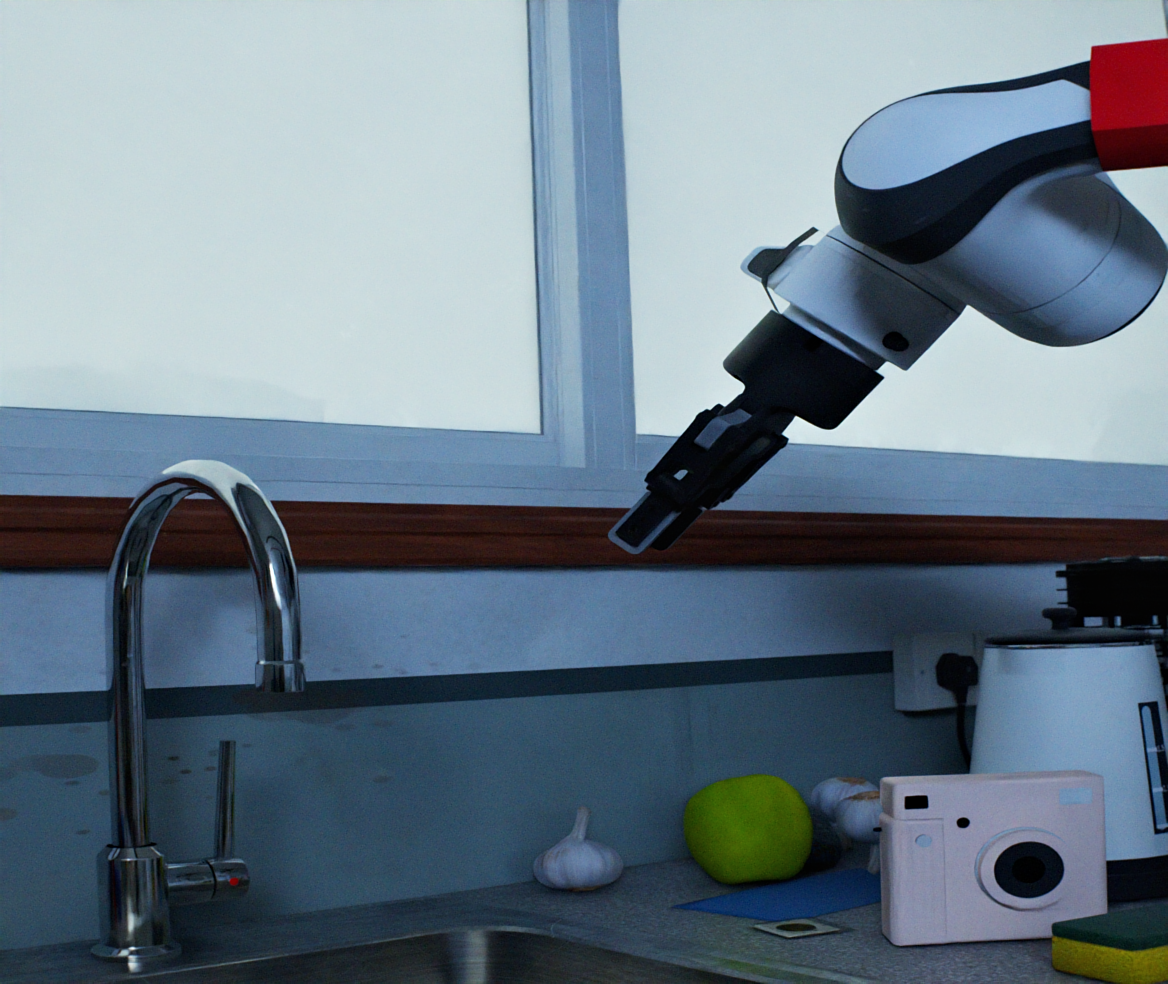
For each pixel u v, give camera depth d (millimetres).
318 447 1258
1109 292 775
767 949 985
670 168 1471
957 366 1688
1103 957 863
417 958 1051
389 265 1323
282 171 1271
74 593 1078
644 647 1367
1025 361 1759
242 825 1135
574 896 1187
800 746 1465
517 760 1280
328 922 1091
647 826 1352
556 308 1403
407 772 1219
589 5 1418
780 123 1564
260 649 850
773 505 1474
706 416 854
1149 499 1836
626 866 1335
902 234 735
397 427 1313
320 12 1304
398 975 1040
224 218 1237
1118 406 1858
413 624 1235
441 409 1341
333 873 1174
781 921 1066
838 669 1503
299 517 1166
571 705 1316
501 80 1408
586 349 1381
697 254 1481
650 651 1371
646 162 1454
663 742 1370
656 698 1370
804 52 1595
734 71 1533
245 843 1135
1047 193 730
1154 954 852
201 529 1120
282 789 1156
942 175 715
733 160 1520
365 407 1298
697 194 1488
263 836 1143
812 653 1484
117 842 986
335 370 1285
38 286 1144
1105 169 690
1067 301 774
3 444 1109
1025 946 963
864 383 881
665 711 1374
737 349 897
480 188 1385
